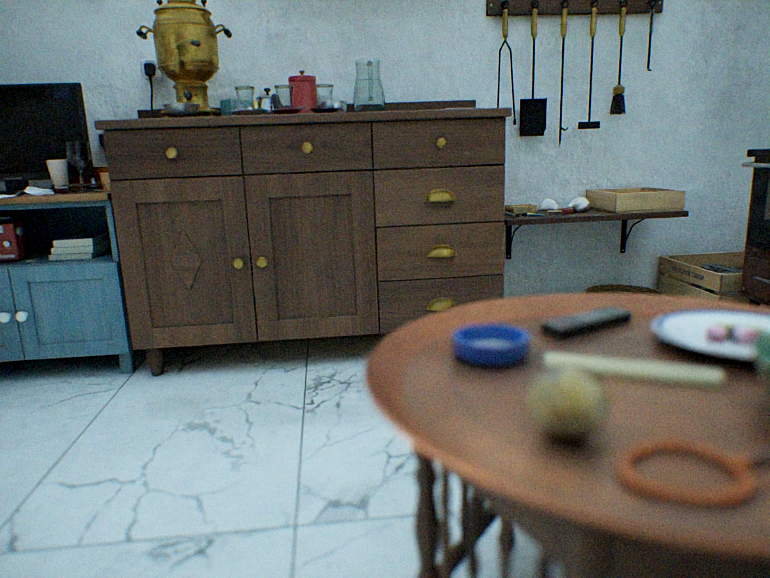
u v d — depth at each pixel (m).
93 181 2.248
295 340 2.342
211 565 1.070
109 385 1.945
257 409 1.719
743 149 2.479
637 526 0.423
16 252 1.981
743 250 2.583
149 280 1.899
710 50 2.371
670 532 0.415
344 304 1.982
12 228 1.963
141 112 2.183
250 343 2.325
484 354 0.799
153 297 1.913
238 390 1.864
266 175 1.854
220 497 1.283
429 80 2.287
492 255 1.987
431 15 2.235
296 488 1.306
